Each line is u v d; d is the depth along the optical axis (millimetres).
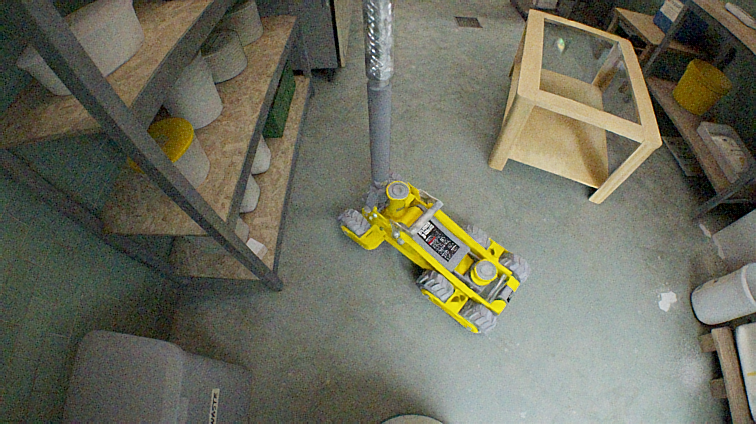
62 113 400
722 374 849
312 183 1382
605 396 881
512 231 1236
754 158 1172
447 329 1045
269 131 1322
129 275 857
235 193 763
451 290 1015
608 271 1124
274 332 1050
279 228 1124
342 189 1361
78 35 370
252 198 1125
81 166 674
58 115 398
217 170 801
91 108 335
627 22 1523
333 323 1066
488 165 1414
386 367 985
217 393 706
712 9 913
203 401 631
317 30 1466
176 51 482
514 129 1170
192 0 593
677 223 1225
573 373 935
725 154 1133
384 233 1146
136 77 430
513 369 961
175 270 1038
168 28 520
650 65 1410
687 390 844
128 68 449
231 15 1013
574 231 1226
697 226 1210
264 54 1098
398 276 1153
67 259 625
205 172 782
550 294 1092
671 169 1400
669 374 887
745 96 1179
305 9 1360
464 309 989
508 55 1916
